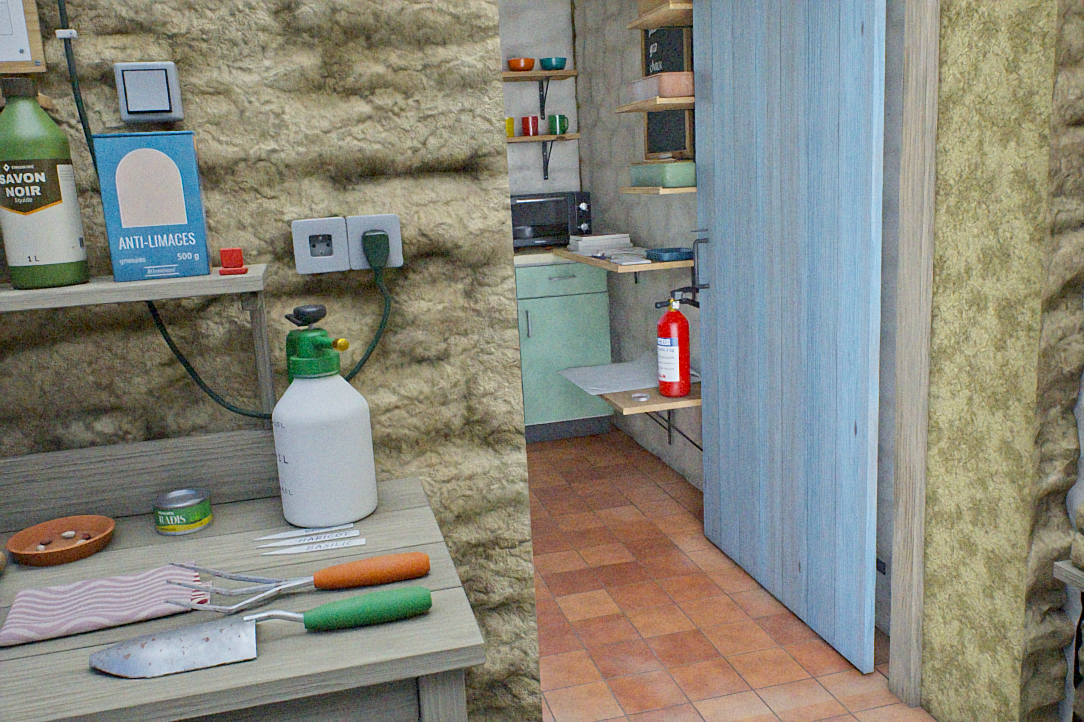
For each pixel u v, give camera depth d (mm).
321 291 1347
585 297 4179
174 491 1237
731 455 2818
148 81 1168
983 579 1844
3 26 1147
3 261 1216
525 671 1519
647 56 3574
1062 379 1693
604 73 4152
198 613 968
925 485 1989
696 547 3035
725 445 2853
